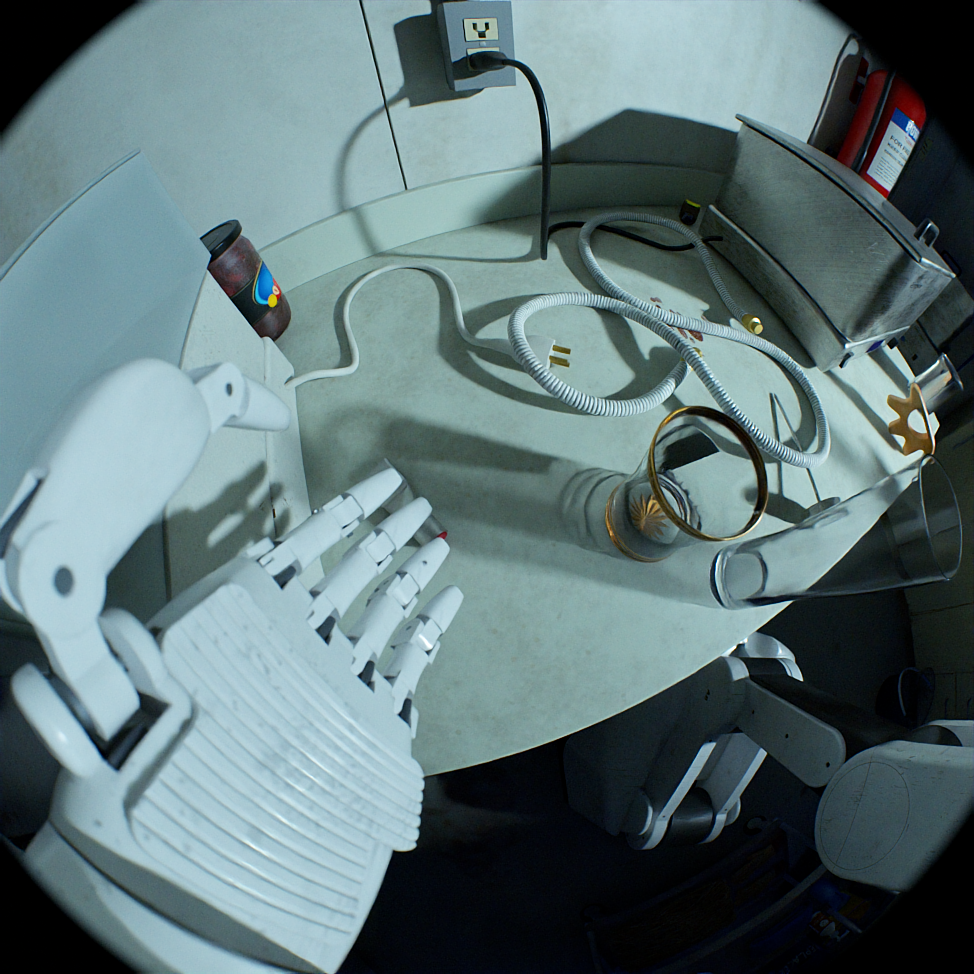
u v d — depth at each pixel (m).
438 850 0.772
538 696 0.231
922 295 0.146
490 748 0.220
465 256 0.390
